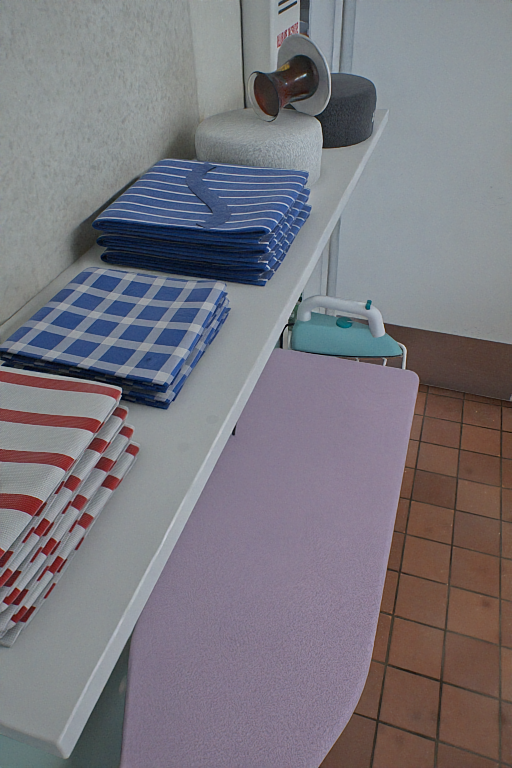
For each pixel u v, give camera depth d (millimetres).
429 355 2554
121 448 395
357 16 1853
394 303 2453
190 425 446
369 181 2166
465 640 1769
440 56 1843
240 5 981
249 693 837
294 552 1012
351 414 1274
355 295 2495
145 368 459
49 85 569
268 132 753
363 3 1826
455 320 2404
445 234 2192
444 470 2284
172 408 462
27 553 312
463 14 1756
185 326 498
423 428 2465
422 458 2335
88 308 533
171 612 934
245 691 839
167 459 420
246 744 787
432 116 1957
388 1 1800
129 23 680
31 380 400
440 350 2518
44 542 327
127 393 462
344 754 1547
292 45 773
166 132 812
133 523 378
